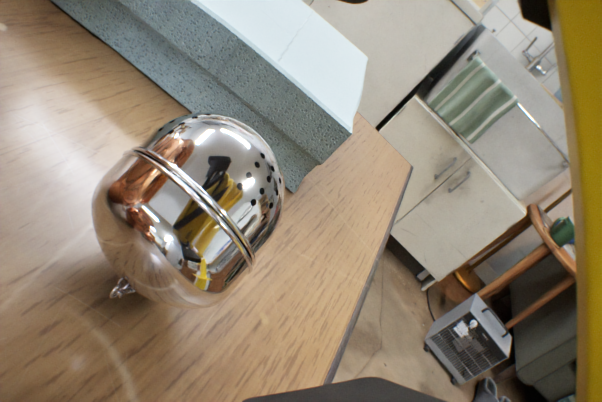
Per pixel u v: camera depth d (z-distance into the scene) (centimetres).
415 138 167.5
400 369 146.4
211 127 12.4
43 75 18.2
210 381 14.3
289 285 20.0
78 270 13.8
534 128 153.4
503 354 149.2
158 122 21.4
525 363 165.8
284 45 24.2
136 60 22.9
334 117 22.4
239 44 21.4
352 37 162.1
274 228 13.4
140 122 20.6
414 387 144.7
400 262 194.3
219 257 11.7
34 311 12.0
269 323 17.7
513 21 192.9
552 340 162.4
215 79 22.6
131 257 11.3
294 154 24.0
